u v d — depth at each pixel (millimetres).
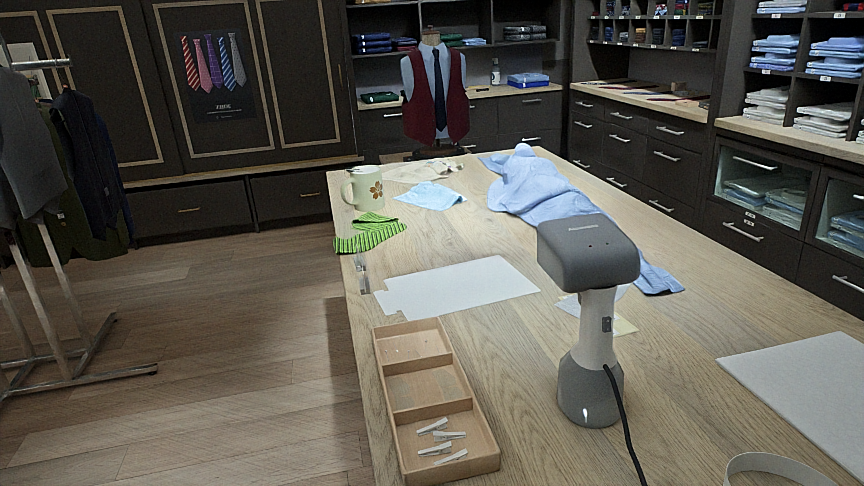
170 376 2520
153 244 4052
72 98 2035
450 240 1434
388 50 4402
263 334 2805
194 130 3789
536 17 4890
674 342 953
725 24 2536
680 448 732
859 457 690
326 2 3666
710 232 2845
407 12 4635
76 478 1983
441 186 1864
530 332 1011
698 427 765
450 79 3078
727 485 645
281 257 3695
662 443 742
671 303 1073
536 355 944
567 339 983
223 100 3756
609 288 708
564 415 804
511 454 741
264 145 3931
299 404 2280
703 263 1221
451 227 1518
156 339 2827
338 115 3966
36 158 2105
